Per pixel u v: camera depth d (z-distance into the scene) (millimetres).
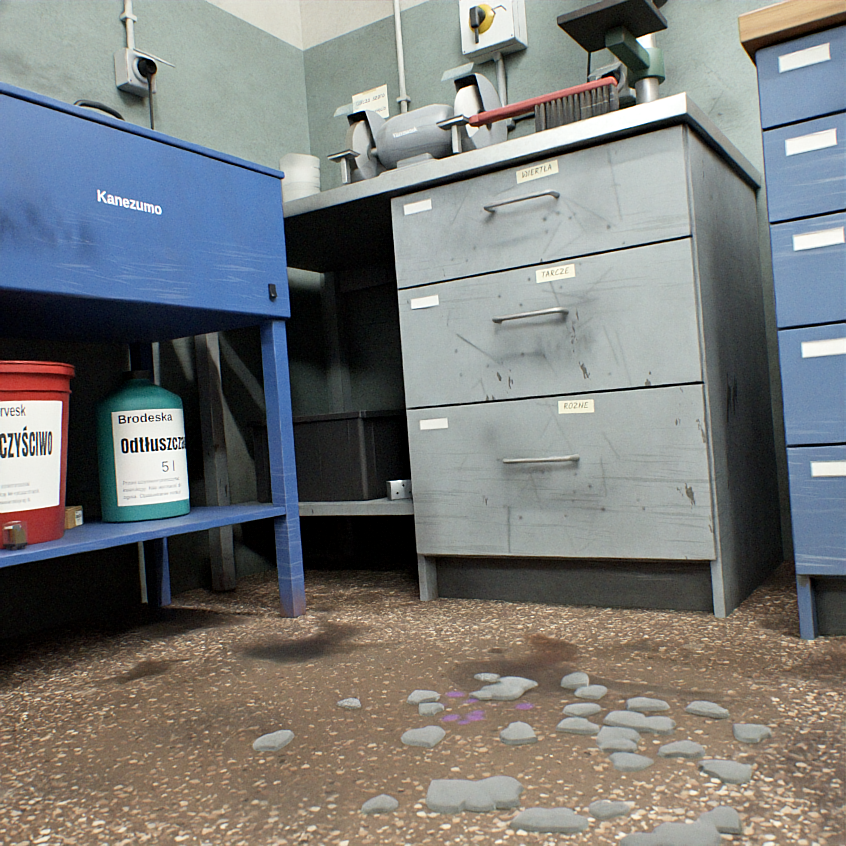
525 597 1617
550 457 1476
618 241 1434
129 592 1878
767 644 1212
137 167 1365
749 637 1256
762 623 1330
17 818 815
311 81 2511
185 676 1272
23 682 1306
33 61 1767
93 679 1293
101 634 1608
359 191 1692
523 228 1529
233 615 1693
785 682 1043
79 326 1552
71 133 1265
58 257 1233
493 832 716
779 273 1206
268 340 1636
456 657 1265
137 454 1531
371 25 2388
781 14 1171
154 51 2044
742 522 1526
